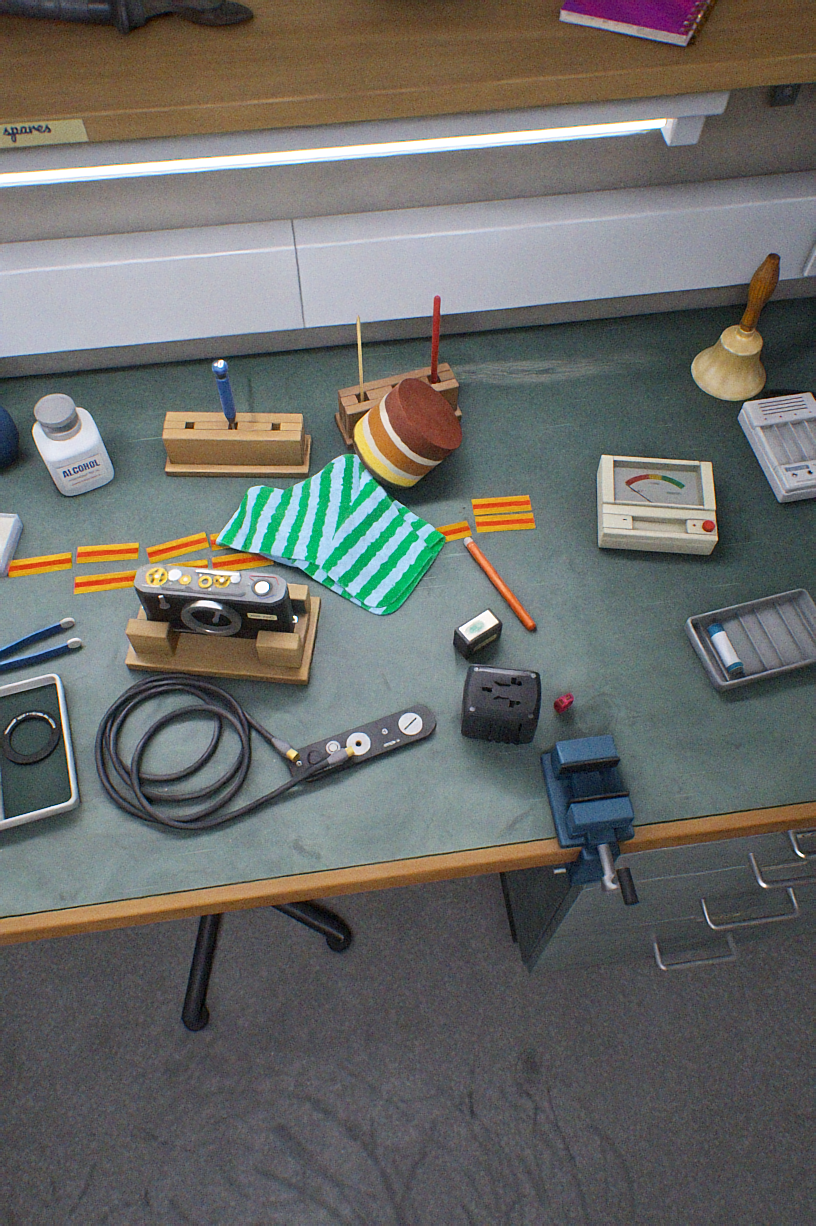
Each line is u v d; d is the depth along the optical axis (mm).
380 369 1093
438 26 654
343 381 1083
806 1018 1546
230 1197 1417
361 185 943
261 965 1581
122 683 888
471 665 844
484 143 726
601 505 964
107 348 1071
